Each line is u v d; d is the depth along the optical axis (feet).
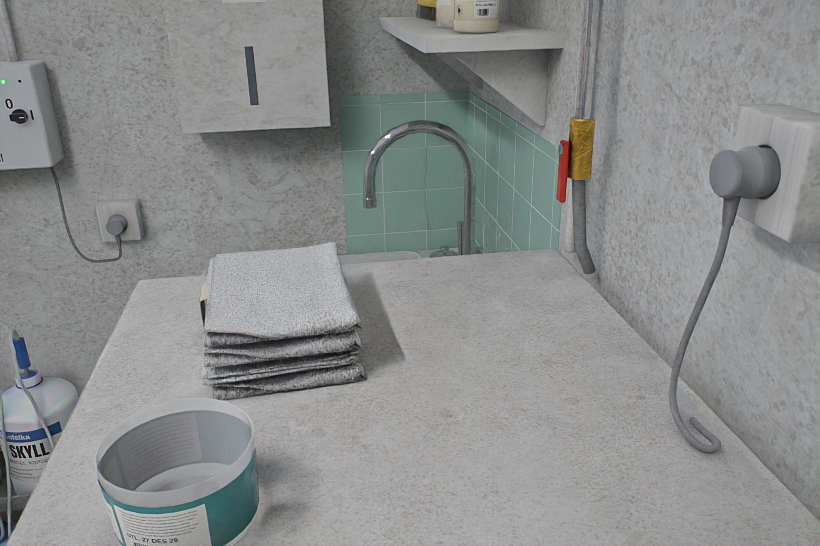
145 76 4.616
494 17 3.185
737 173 1.598
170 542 1.452
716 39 1.999
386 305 2.669
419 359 2.290
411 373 2.211
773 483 1.703
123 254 5.066
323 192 5.123
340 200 5.167
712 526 1.576
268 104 4.420
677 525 1.581
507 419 1.973
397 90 4.916
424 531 1.581
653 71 2.374
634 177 2.577
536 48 3.130
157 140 4.790
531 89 3.404
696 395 2.067
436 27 3.625
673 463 1.782
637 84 2.495
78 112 4.637
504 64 3.335
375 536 1.570
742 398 2.013
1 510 4.884
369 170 4.067
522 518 1.613
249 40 4.253
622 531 1.568
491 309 2.621
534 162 3.674
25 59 4.459
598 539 1.548
